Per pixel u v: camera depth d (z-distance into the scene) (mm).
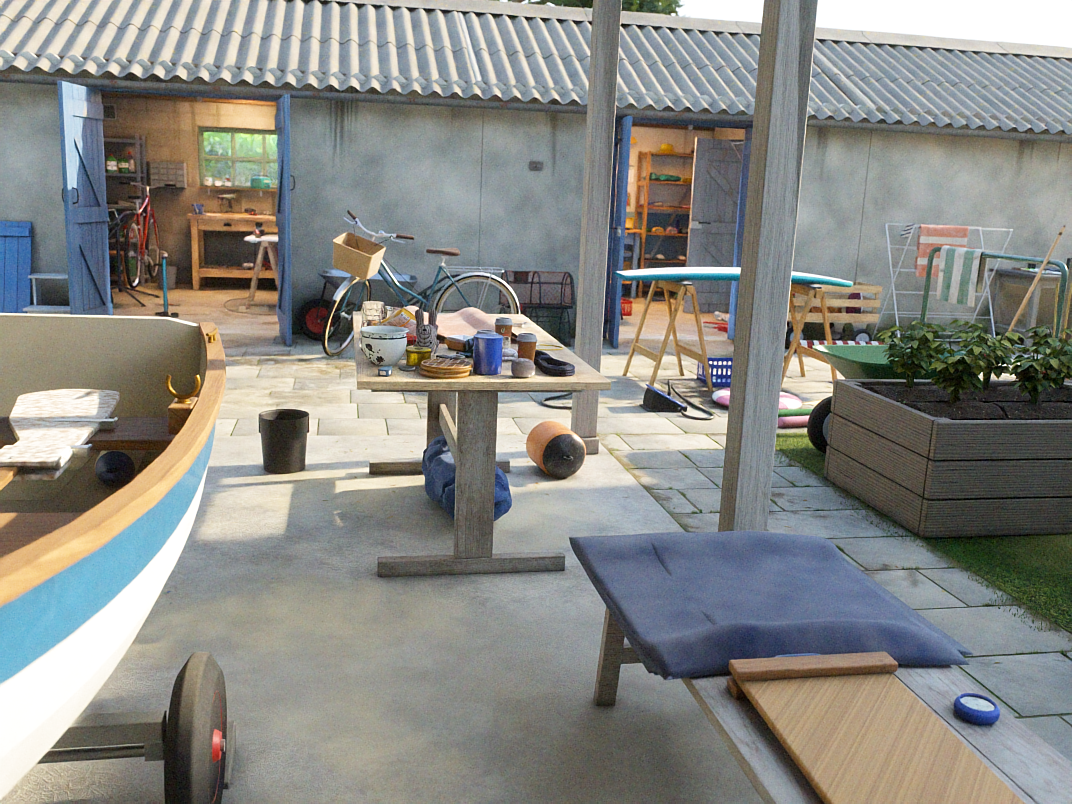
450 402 4701
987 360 4197
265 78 8153
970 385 4288
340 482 4553
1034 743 1774
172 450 1706
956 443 4057
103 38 8410
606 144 4902
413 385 3166
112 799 2195
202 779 1912
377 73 8621
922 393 4609
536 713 2631
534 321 8663
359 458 4959
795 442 5671
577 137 8893
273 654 2892
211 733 2032
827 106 9277
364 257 7280
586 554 2546
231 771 2301
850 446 4716
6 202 8115
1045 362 4227
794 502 4553
